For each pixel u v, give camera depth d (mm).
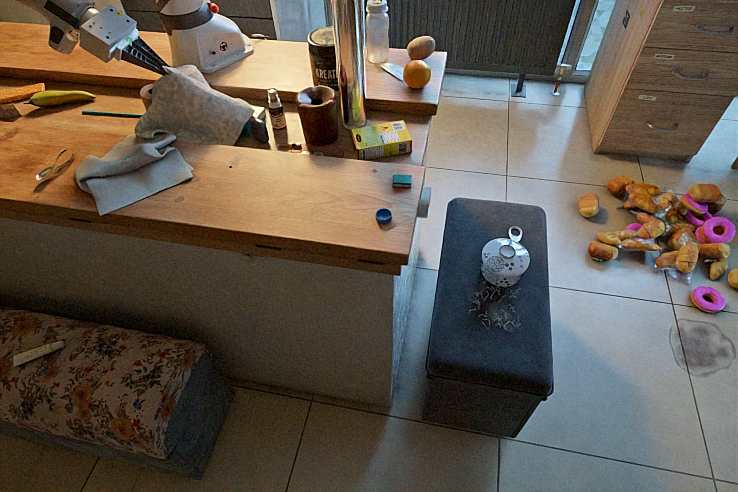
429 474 1370
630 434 1418
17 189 972
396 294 1055
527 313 1191
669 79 1867
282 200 921
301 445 1436
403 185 925
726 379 1513
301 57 1264
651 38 1764
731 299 1699
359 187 935
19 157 1039
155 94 1076
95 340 1189
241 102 1089
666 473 1347
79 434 1124
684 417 1443
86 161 988
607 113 2101
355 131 1050
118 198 940
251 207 912
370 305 1031
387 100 1124
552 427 1440
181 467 1228
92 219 945
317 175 963
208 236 906
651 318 1663
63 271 1218
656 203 1845
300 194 929
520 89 2556
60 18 921
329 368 1348
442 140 2336
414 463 1391
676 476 1341
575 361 1573
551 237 1915
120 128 1151
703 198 1850
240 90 1190
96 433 1106
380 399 1452
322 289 1021
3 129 1108
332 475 1379
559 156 2226
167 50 1317
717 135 2277
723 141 2248
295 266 973
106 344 1180
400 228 862
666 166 2154
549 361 1118
